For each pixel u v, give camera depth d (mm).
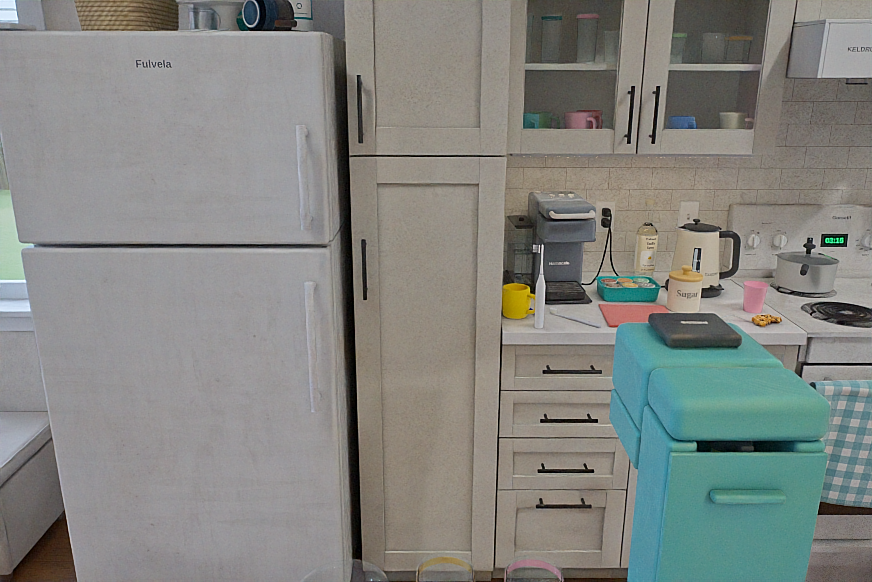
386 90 1797
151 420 1845
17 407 2727
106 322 1766
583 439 2095
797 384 592
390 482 2127
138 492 1907
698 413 564
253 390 1822
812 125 2427
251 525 1939
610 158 2456
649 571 625
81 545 1955
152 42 1575
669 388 588
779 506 587
